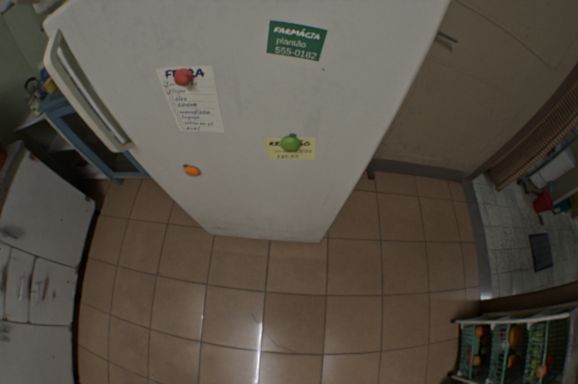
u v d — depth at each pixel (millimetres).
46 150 907
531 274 1142
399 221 1309
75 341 852
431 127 990
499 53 489
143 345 937
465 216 1343
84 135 915
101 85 259
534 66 441
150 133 394
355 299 1116
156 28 192
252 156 467
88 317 946
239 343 1001
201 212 819
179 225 1248
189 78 270
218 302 1083
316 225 865
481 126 893
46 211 724
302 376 939
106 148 1139
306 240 1089
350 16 187
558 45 261
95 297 1010
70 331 785
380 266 1192
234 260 1181
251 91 306
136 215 1256
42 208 693
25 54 433
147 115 345
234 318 1054
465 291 1123
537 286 1092
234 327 1034
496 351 615
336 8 180
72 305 861
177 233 1226
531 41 350
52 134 965
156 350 936
